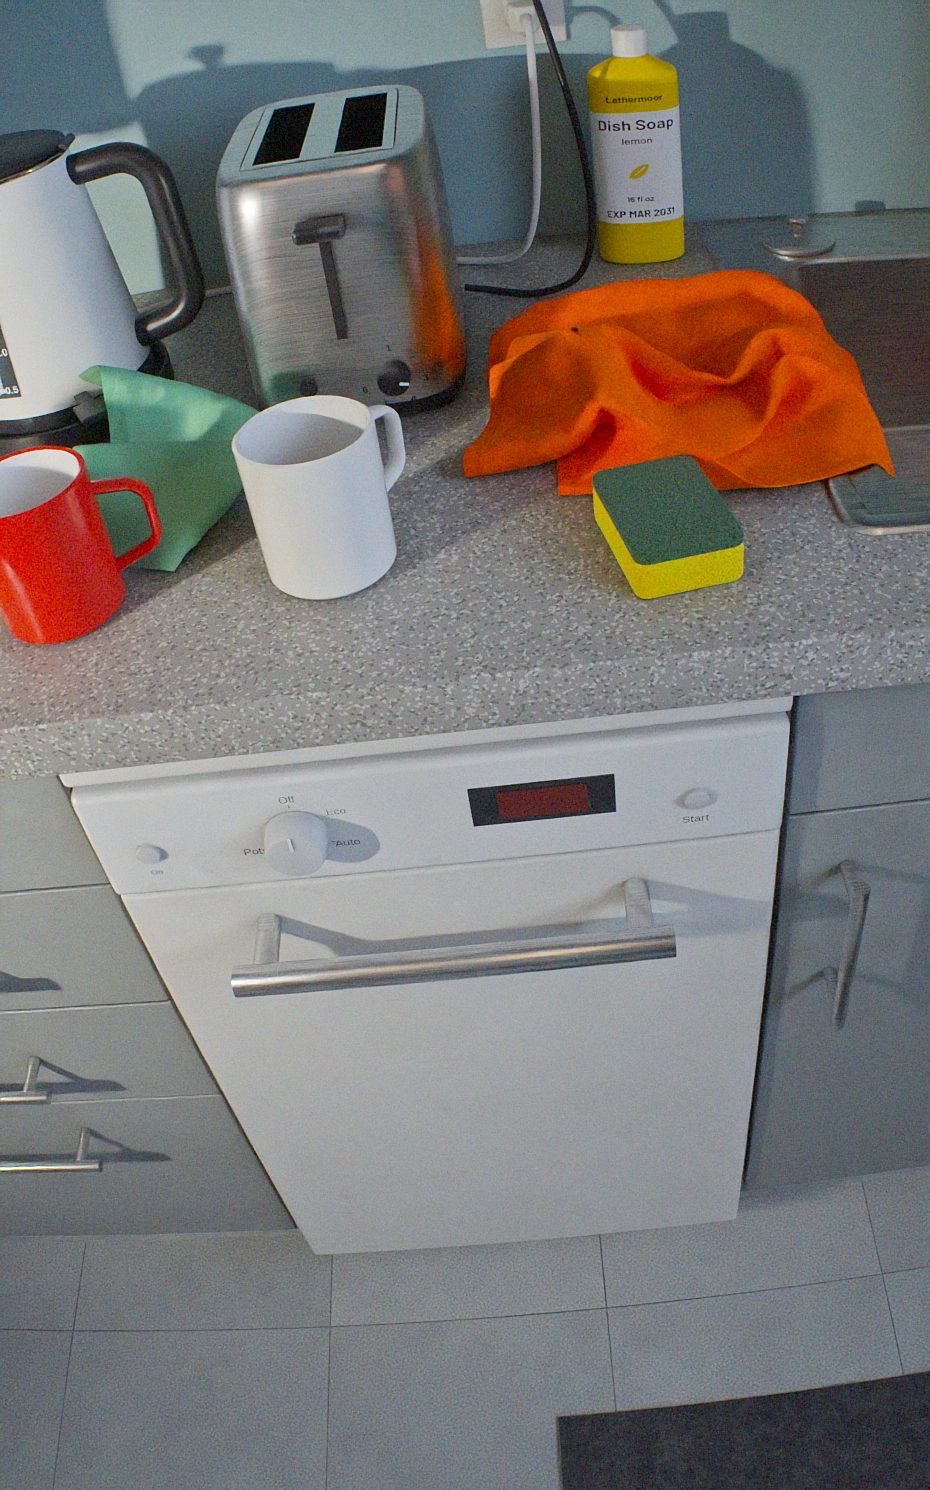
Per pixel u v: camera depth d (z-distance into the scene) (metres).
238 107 1.021
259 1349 1.289
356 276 0.802
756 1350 1.225
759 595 0.692
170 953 0.879
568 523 0.763
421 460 0.838
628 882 0.833
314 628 0.717
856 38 0.984
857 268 1.015
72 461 0.720
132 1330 1.316
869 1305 1.242
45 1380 1.276
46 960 0.902
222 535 0.801
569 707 0.687
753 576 0.705
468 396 0.897
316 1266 1.357
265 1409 1.237
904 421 1.110
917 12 0.965
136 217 1.088
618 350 0.817
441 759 0.750
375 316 0.822
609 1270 1.315
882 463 0.795
